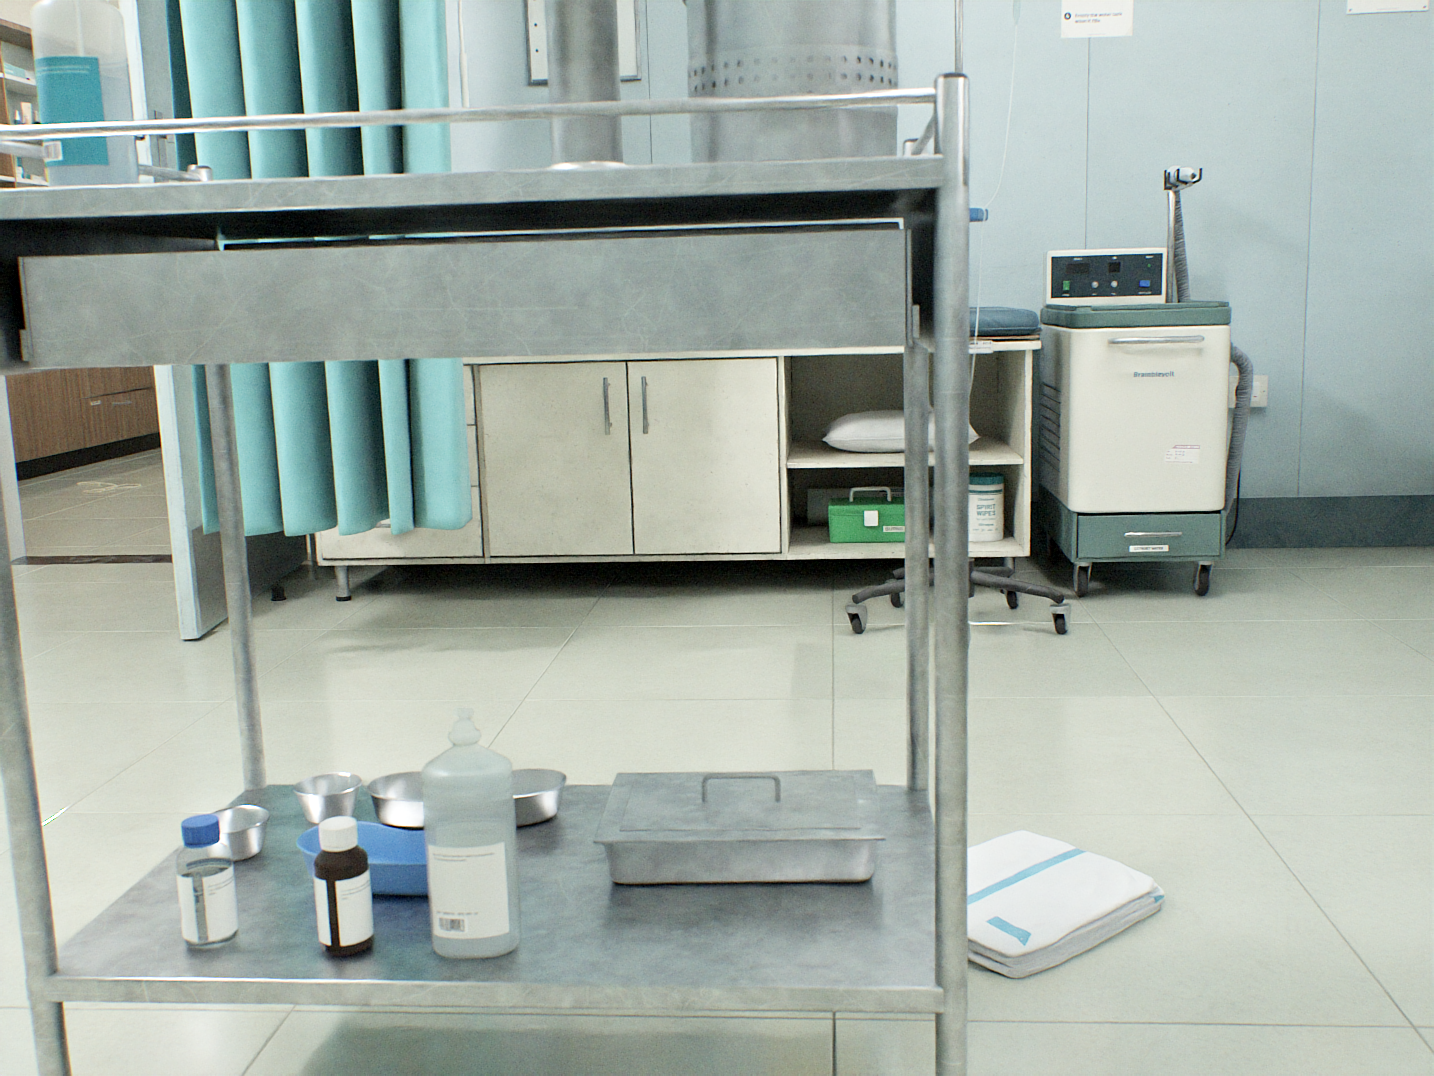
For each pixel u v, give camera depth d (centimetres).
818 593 362.0
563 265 105.6
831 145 102.6
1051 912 166.7
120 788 230.4
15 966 169.0
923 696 149.1
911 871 130.1
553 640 320.8
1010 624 323.4
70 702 282.0
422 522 290.8
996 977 159.4
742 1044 146.8
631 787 140.2
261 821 140.8
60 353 109.9
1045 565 389.2
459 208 106.1
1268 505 402.1
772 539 353.1
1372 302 390.9
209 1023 154.3
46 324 109.6
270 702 277.5
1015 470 363.5
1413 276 388.8
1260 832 199.0
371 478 292.0
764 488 351.0
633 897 126.3
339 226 126.7
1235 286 392.9
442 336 107.3
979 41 386.8
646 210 115.7
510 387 351.5
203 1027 153.5
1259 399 394.4
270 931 121.5
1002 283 397.7
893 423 364.7
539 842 139.6
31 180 691.4
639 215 122.9
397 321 107.4
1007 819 206.1
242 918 124.3
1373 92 381.2
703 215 125.9
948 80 96.5
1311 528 402.3
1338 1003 151.6
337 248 106.7
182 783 232.0
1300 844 194.1
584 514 355.8
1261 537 403.8
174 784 231.6
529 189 100.1
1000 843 187.9
